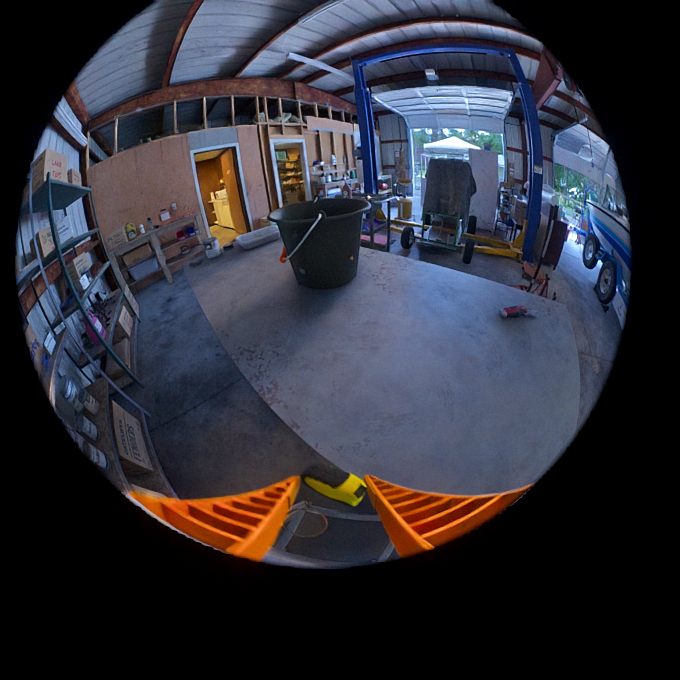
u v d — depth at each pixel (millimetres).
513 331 298
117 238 1701
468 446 134
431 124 5060
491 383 218
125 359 879
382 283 590
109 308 1073
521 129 2800
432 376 284
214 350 1355
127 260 1892
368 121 3081
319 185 4742
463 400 216
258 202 3910
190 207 2874
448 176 2306
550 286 1238
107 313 997
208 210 5882
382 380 303
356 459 175
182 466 407
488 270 1891
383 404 258
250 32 1293
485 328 342
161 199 2417
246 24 1047
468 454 120
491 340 306
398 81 3368
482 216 3031
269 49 2015
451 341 344
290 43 1954
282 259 588
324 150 4983
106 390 371
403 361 332
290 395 294
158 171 2219
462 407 205
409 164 6656
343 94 4560
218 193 5136
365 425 228
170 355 1248
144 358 1148
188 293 2211
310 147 4608
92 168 1144
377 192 3638
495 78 1567
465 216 2302
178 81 1829
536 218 1529
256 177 3705
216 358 1279
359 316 472
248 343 418
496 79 1574
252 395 1003
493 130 3585
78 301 460
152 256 2289
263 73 2977
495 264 1976
